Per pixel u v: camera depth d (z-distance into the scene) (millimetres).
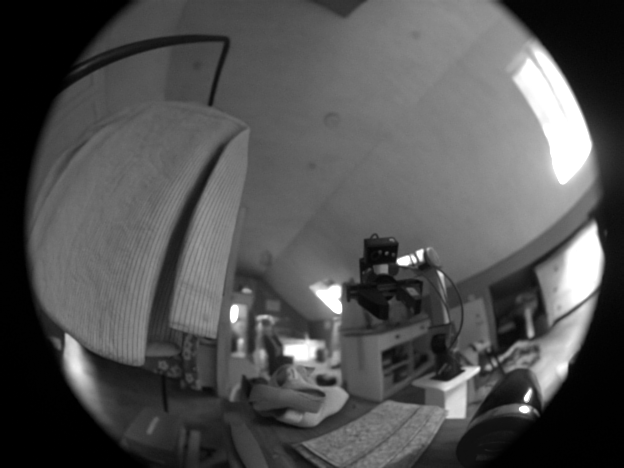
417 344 1807
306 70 947
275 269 4081
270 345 1966
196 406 647
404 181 1590
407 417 173
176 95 885
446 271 1787
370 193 1872
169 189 236
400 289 262
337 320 3165
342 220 2282
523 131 567
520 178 790
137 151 230
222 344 1292
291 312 4839
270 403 246
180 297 171
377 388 1045
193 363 386
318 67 929
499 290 1404
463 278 1674
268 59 840
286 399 246
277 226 2702
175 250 245
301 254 3169
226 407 258
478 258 1444
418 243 1847
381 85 1027
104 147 161
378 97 1124
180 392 757
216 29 524
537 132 441
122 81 387
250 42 694
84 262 94
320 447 128
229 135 426
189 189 272
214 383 1067
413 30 551
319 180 1945
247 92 1050
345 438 150
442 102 971
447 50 597
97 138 153
